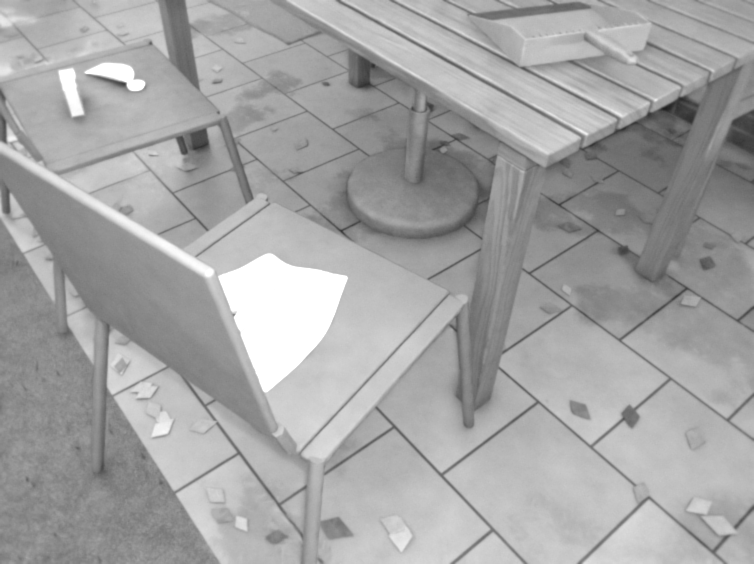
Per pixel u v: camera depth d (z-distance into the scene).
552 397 1.556
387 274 1.226
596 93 1.070
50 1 3.062
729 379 1.605
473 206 1.989
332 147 2.262
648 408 1.540
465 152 2.260
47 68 1.745
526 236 1.198
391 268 1.237
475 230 1.974
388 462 1.427
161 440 1.450
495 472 1.416
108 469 1.398
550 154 0.947
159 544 1.288
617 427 1.502
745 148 2.303
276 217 1.333
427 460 1.433
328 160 2.208
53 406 1.504
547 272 1.855
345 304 1.170
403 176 2.036
